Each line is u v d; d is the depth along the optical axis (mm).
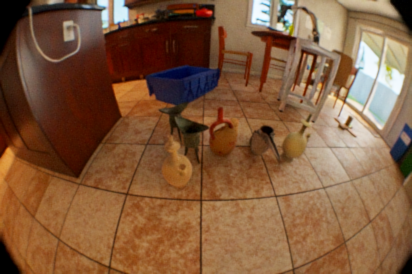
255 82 1904
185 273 296
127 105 1136
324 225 392
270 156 714
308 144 815
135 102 1183
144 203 477
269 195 532
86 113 565
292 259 314
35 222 206
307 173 622
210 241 390
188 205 491
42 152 353
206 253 356
